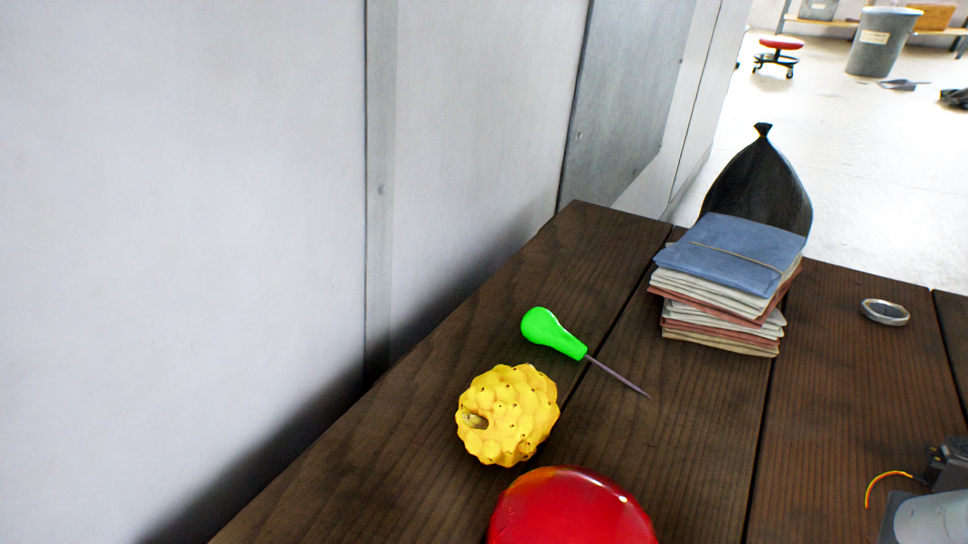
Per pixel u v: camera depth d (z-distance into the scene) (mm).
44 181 328
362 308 639
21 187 320
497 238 926
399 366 597
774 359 666
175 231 407
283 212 492
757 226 733
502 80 783
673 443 541
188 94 387
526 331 633
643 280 785
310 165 504
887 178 3336
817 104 4689
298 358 566
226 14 396
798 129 4051
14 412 351
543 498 412
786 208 2344
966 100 4809
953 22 7287
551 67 922
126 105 355
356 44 513
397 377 583
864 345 701
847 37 7703
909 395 631
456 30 649
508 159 875
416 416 541
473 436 479
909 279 2352
